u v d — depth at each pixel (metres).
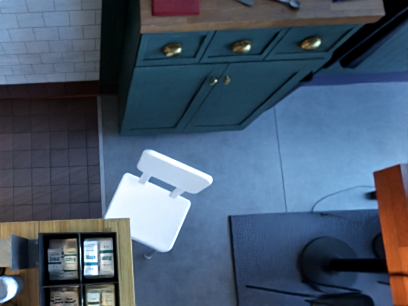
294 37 0.984
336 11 0.882
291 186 1.738
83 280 0.626
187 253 1.696
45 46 1.389
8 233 0.642
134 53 1.075
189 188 1.081
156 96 1.308
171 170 0.999
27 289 0.628
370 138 1.768
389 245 1.013
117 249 0.585
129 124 1.558
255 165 1.755
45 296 0.584
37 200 1.743
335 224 1.696
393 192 0.992
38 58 1.469
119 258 0.634
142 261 1.693
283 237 1.690
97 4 1.172
